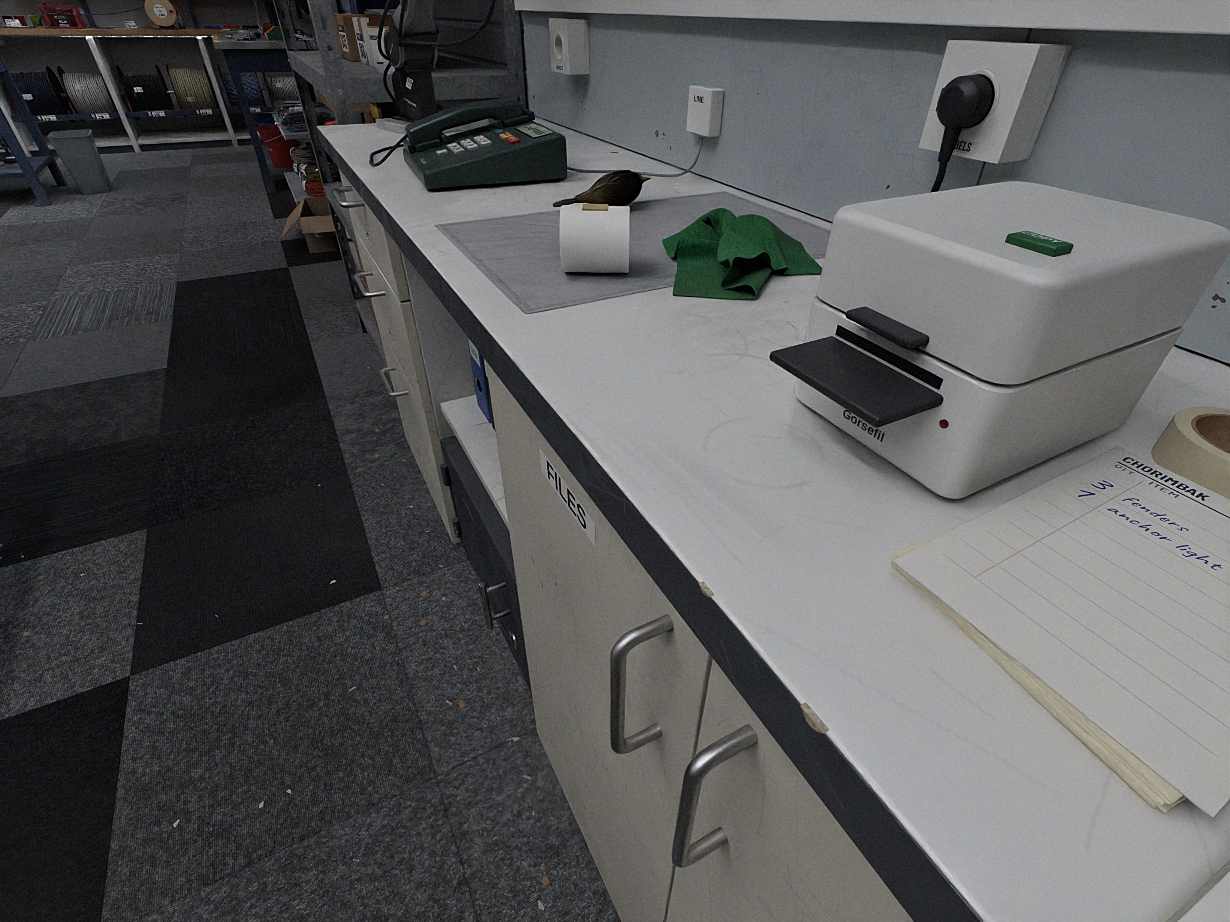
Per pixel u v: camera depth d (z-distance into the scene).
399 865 0.971
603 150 1.111
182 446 1.869
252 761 1.099
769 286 0.574
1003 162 0.521
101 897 0.929
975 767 0.209
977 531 0.286
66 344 2.402
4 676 1.227
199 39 5.202
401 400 1.548
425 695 1.211
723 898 0.432
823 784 0.228
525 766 1.102
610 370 0.434
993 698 0.230
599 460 0.348
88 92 5.155
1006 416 0.286
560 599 0.616
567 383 0.418
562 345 0.465
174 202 4.111
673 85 0.944
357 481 1.749
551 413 0.396
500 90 1.445
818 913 0.309
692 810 0.325
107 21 5.347
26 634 1.307
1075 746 0.216
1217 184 0.434
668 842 0.517
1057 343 0.270
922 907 0.196
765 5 0.713
